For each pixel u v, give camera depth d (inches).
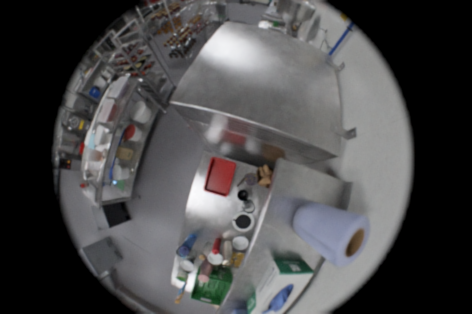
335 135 14.13
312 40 29.23
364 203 8.68
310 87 15.02
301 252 11.48
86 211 65.26
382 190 6.65
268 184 34.93
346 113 14.84
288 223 12.00
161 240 66.03
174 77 80.67
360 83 10.92
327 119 14.40
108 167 71.56
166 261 63.80
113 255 54.51
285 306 7.94
